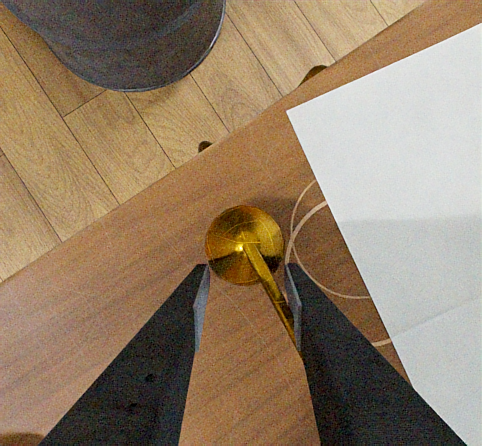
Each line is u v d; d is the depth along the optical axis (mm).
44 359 160
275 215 167
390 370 80
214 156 168
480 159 170
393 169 169
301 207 167
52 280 163
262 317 163
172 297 120
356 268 166
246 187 167
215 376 161
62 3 637
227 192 167
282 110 170
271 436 160
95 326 162
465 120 171
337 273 166
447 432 63
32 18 733
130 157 954
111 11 660
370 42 174
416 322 164
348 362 83
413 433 63
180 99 968
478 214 168
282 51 983
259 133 169
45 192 943
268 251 137
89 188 946
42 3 650
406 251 166
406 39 174
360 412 67
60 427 66
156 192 166
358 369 80
